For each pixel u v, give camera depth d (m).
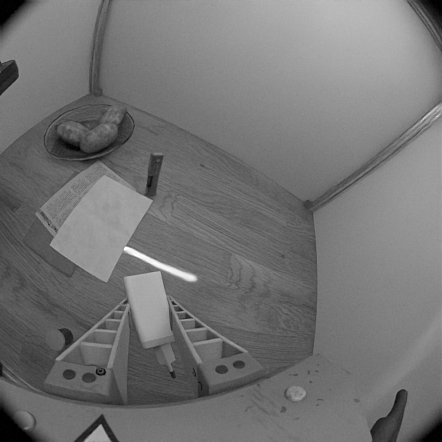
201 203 0.435
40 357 0.105
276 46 0.281
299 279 0.471
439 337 0.097
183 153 0.492
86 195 0.289
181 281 0.319
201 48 0.317
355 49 0.212
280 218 0.561
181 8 0.214
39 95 0.212
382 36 0.143
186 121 0.525
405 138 0.310
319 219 0.638
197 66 0.364
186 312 0.099
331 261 0.491
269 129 0.489
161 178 0.412
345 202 0.537
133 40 0.288
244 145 0.559
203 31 0.274
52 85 0.236
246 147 0.564
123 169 0.369
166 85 0.422
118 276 0.263
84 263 0.237
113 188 0.330
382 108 0.302
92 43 0.252
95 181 0.313
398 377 0.124
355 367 0.228
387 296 0.265
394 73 0.204
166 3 0.196
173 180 0.427
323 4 0.145
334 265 0.472
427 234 0.220
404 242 0.278
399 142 0.333
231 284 0.366
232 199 0.495
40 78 0.177
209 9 0.218
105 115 0.344
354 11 0.125
